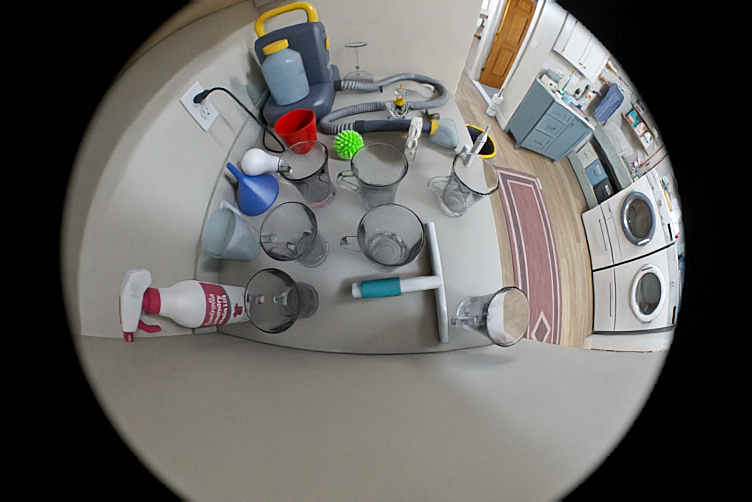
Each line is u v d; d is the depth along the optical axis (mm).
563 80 600
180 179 222
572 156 1453
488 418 97
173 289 159
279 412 113
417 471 57
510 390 130
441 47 363
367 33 336
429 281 306
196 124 217
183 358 143
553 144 1211
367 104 422
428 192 384
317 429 100
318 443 83
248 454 52
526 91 998
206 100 211
